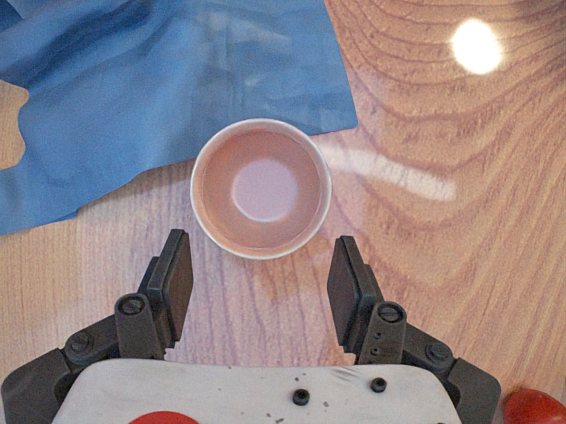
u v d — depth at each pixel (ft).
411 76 0.781
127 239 0.801
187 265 0.443
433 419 0.200
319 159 0.552
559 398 0.890
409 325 0.345
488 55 0.778
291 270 0.818
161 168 0.788
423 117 0.792
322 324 0.833
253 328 0.829
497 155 0.805
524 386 0.881
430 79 0.783
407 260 0.824
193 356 0.833
